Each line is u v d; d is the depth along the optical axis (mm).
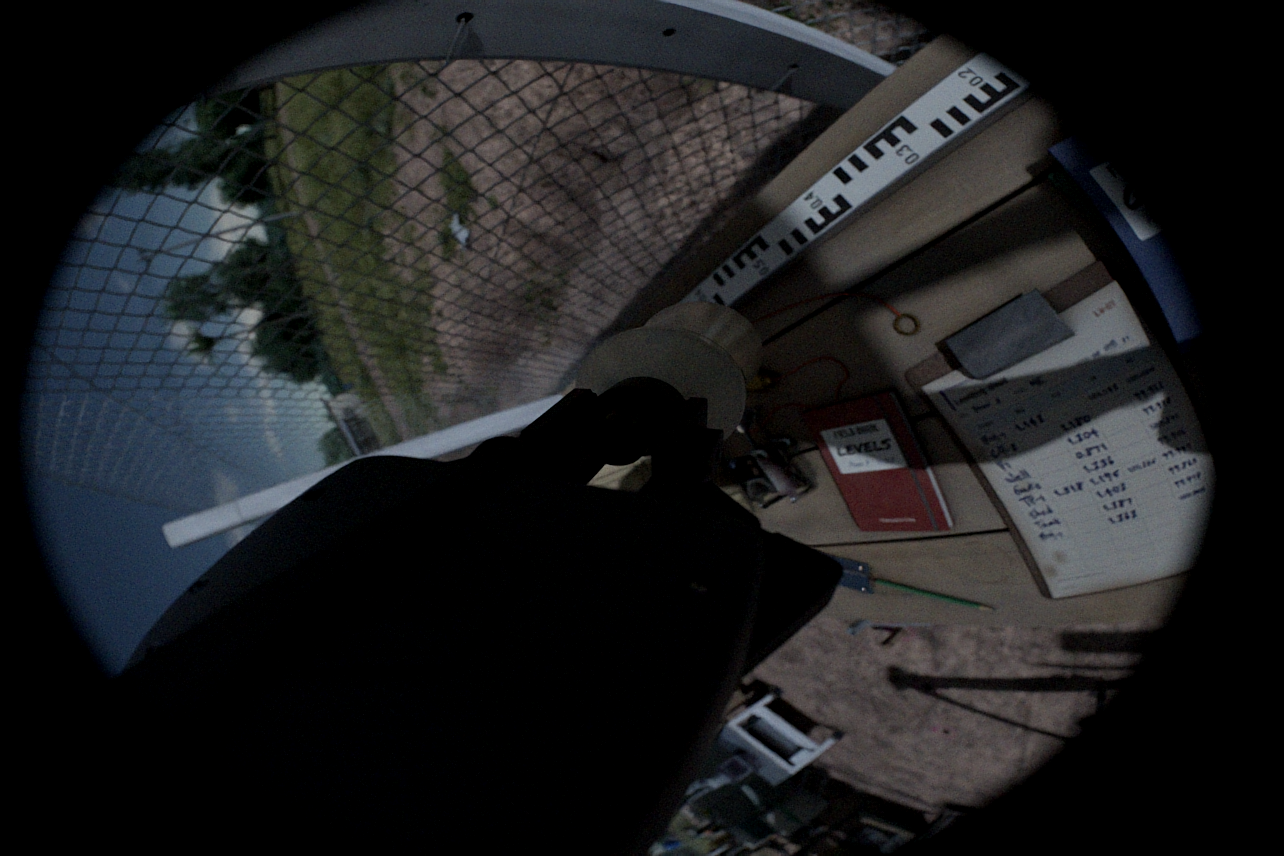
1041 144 202
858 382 457
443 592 67
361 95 3426
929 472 423
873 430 450
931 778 1616
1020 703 1120
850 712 2022
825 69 415
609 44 311
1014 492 353
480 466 100
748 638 66
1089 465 284
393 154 3577
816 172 371
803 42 351
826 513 576
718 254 521
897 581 520
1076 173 182
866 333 423
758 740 2360
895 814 1993
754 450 559
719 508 111
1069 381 278
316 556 69
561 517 83
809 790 2888
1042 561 344
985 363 324
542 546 76
